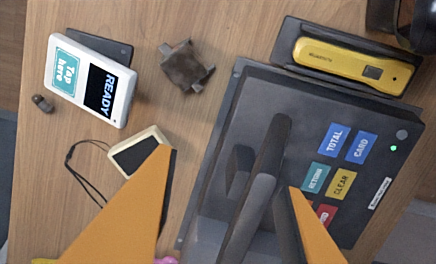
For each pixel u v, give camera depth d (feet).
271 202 2.103
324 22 1.845
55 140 2.137
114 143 2.144
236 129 1.907
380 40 1.881
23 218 2.381
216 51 1.910
